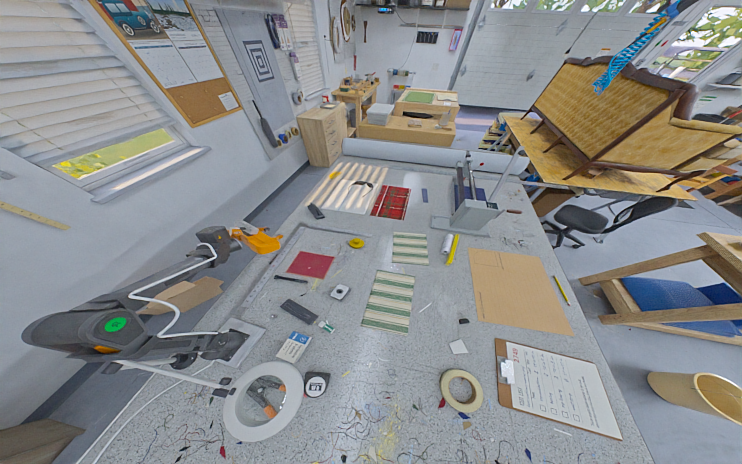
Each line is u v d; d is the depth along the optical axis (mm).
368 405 529
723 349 1419
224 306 698
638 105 1289
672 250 2075
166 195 1319
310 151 2807
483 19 2859
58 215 920
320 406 524
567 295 774
